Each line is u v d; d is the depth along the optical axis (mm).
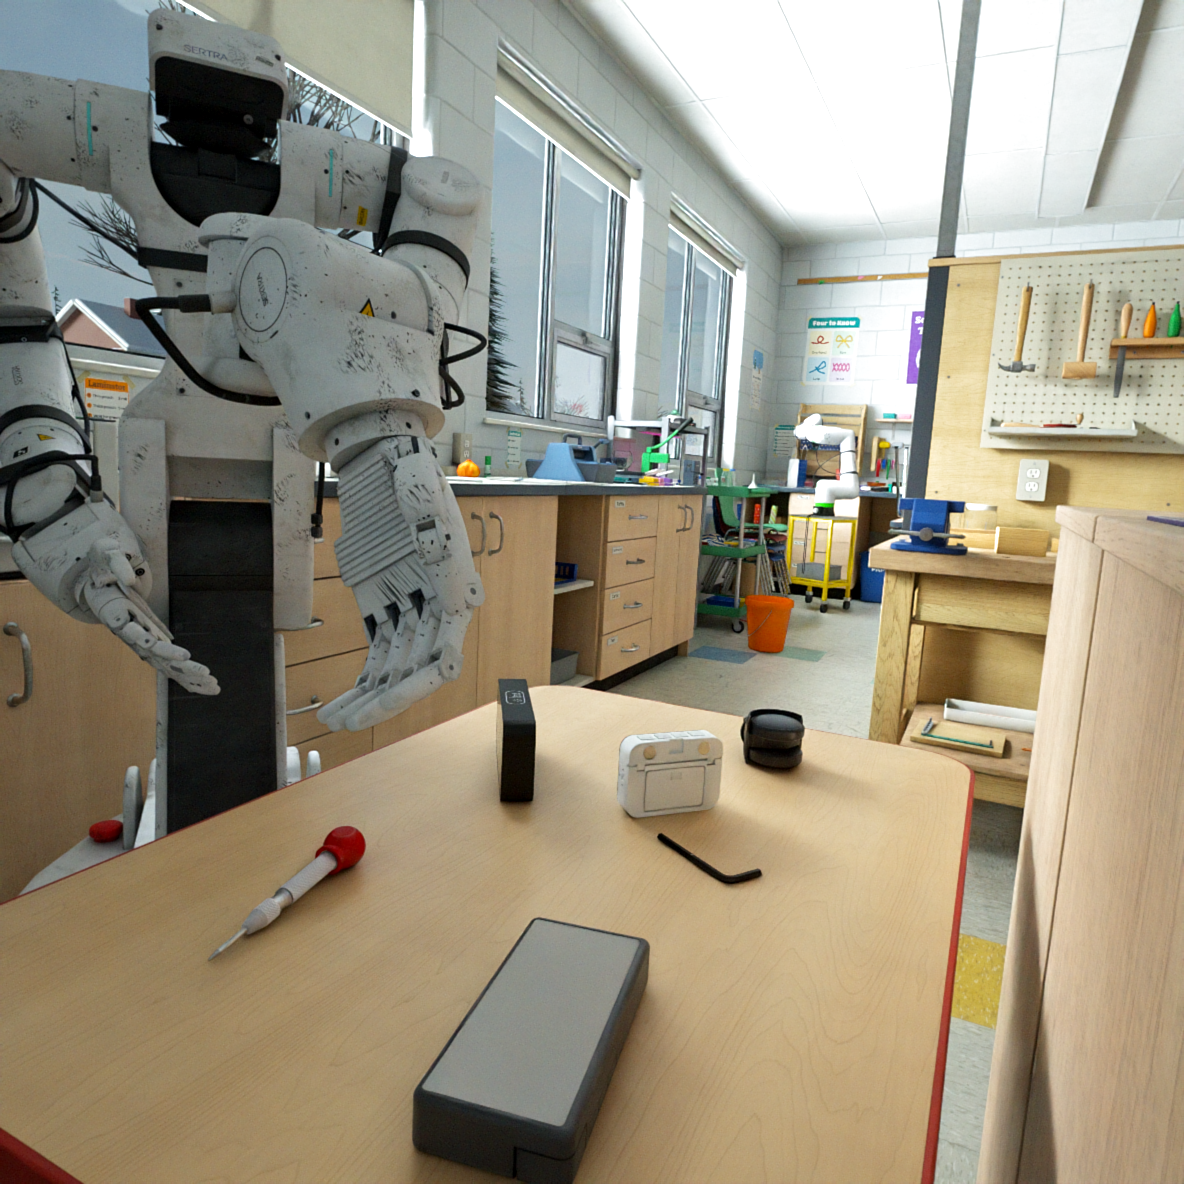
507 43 3227
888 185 5516
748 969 493
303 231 416
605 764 826
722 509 5531
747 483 6879
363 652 1974
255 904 537
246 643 930
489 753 840
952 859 654
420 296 470
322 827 653
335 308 417
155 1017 425
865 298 6845
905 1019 455
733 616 4861
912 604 2051
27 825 1286
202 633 916
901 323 6742
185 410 895
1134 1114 257
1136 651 348
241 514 961
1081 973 391
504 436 3503
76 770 1346
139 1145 347
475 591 415
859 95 4262
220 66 798
